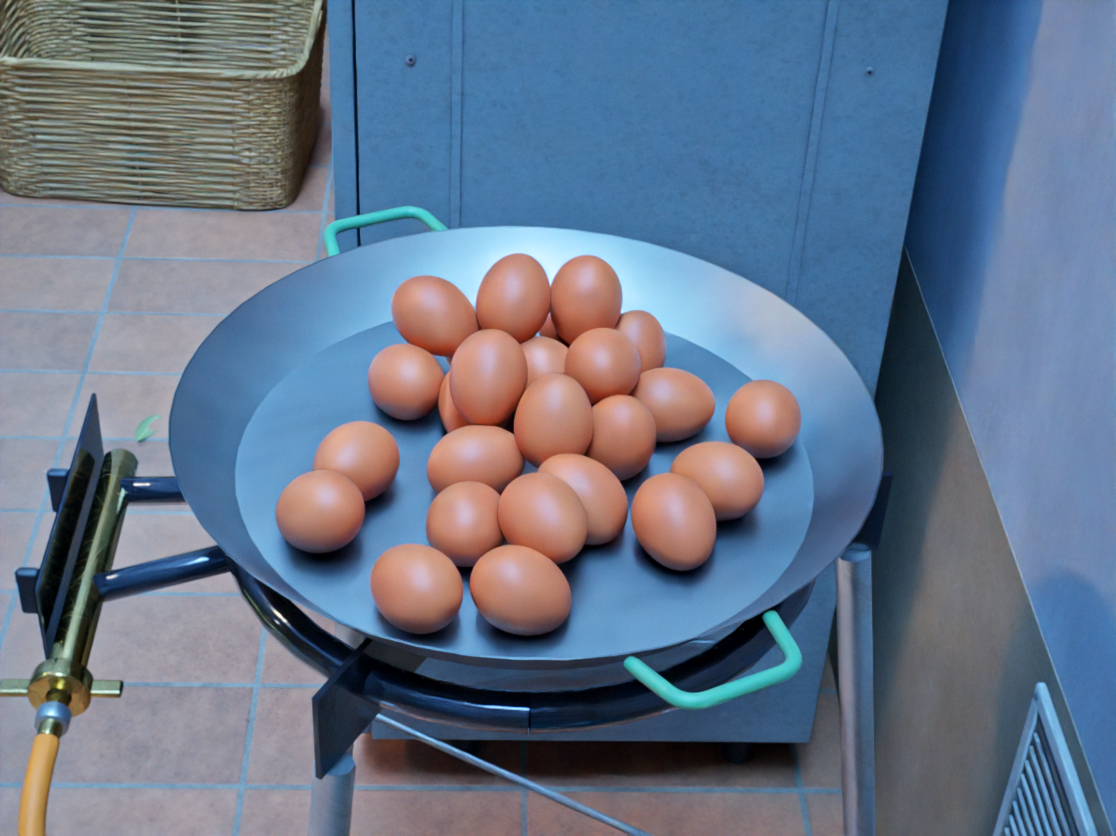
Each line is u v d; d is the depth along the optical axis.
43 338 2.385
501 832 1.751
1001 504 1.353
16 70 2.521
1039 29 1.283
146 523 2.095
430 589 0.889
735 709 1.737
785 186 1.390
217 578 2.025
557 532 0.913
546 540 0.913
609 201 1.393
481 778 1.805
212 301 2.474
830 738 1.869
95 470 1.110
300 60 2.551
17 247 2.563
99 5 2.823
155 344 2.386
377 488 0.981
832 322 1.468
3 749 1.808
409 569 0.893
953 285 1.497
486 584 0.894
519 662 0.866
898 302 1.681
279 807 1.763
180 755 1.812
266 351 1.088
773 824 1.774
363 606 0.933
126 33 2.846
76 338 2.389
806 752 1.852
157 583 1.021
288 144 2.608
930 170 1.578
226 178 2.728
